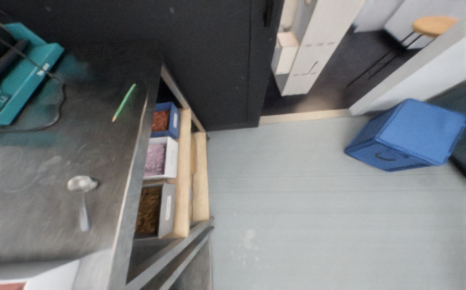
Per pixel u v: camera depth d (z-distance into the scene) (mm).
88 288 196
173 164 637
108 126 324
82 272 205
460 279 810
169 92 810
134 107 347
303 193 1063
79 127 328
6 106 333
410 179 1067
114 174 270
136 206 272
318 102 1448
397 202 1003
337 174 1113
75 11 441
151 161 638
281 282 846
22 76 380
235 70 700
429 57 791
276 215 1007
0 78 382
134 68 418
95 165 281
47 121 341
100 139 309
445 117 934
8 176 281
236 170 1172
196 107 967
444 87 1030
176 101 890
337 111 1381
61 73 426
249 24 513
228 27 517
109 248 216
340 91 1499
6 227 238
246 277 865
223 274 877
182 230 549
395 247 891
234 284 853
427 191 1024
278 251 914
